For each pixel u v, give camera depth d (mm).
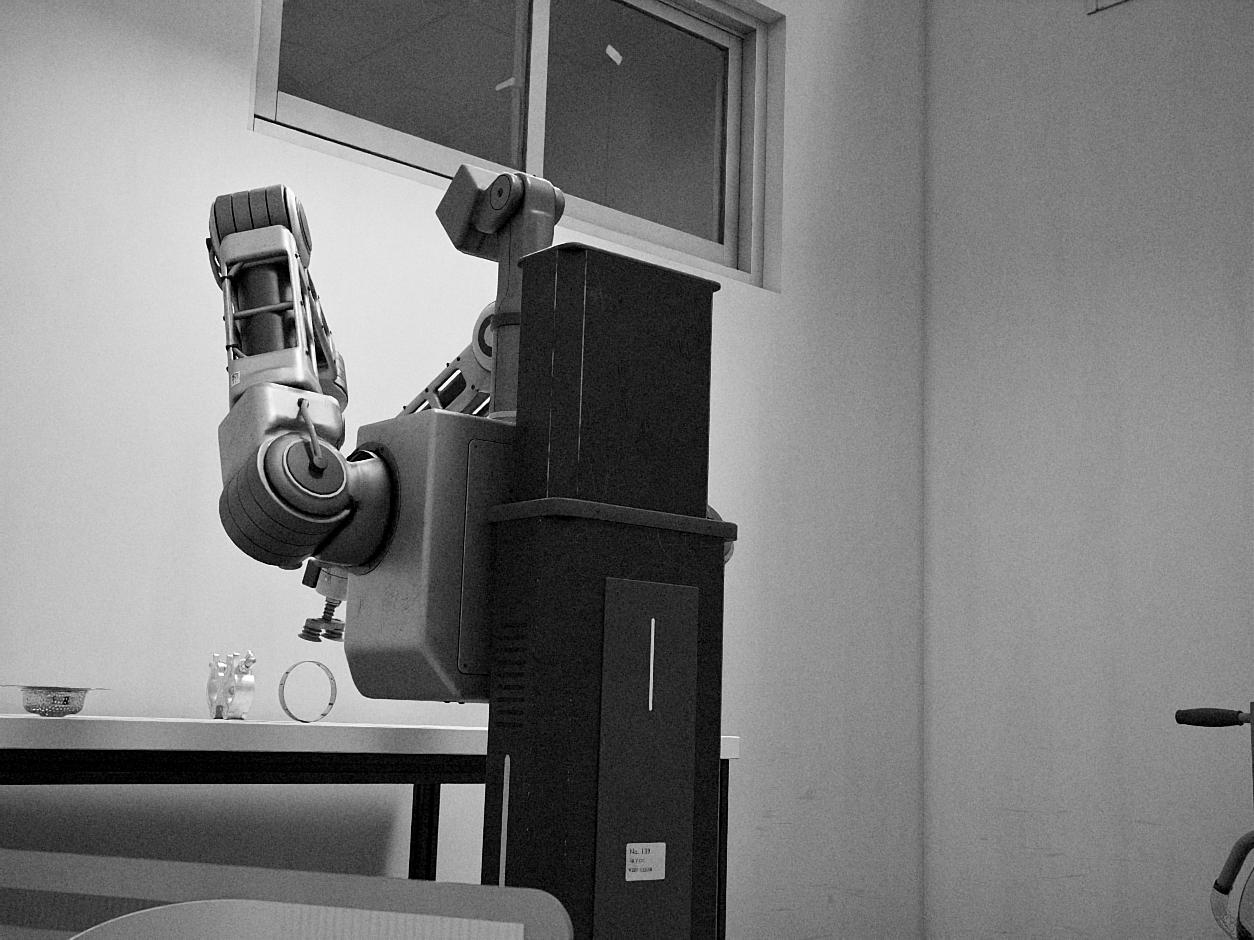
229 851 2612
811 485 3692
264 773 1768
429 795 2767
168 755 1695
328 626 2085
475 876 2939
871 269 3926
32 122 2509
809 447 3701
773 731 3522
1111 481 3585
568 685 1356
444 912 478
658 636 1422
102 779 1646
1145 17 3683
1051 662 3639
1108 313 3649
